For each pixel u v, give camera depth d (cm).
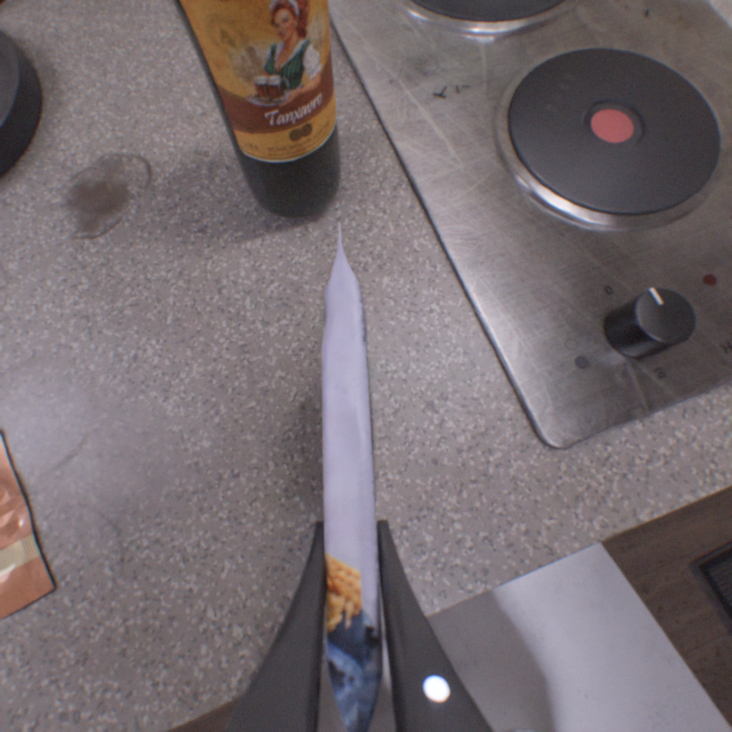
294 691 7.3
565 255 25.0
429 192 26.5
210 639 20.0
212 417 23.1
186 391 23.6
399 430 22.7
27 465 22.5
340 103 29.5
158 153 28.5
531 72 28.2
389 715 33.2
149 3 32.7
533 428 22.7
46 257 26.3
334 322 13.0
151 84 30.3
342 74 30.3
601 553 36.4
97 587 20.7
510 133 26.8
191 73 30.5
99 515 21.7
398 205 26.9
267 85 16.9
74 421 23.2
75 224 26.9
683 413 22.7
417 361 23.9
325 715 33.3
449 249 25.3
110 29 32.0
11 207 27.4
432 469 22.1
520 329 23.7
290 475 22.2
